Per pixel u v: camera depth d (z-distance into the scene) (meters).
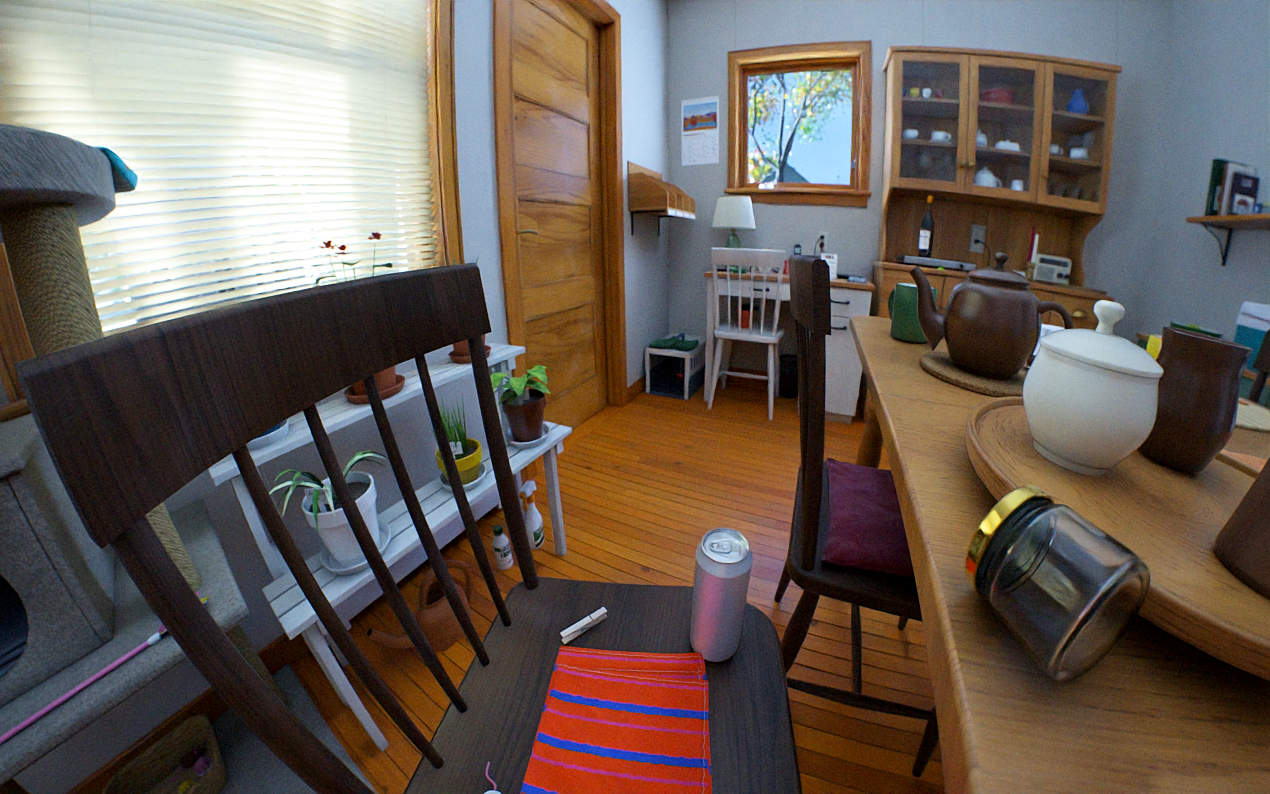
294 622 0.476
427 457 1.164
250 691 0.149
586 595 0.537
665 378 2.884
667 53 2.344
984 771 0.083
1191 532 0.112
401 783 0.567
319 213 0.775
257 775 0.476
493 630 0.471
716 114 2.349
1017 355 0.383
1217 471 0.149
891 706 0.565
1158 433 0.169
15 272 0.162
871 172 2.040
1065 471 0.183
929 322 0.489
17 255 0.160
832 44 1.887
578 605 0.520
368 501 0.610
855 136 2.100
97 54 0.293
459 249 1.162
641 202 2.114
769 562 1.190
